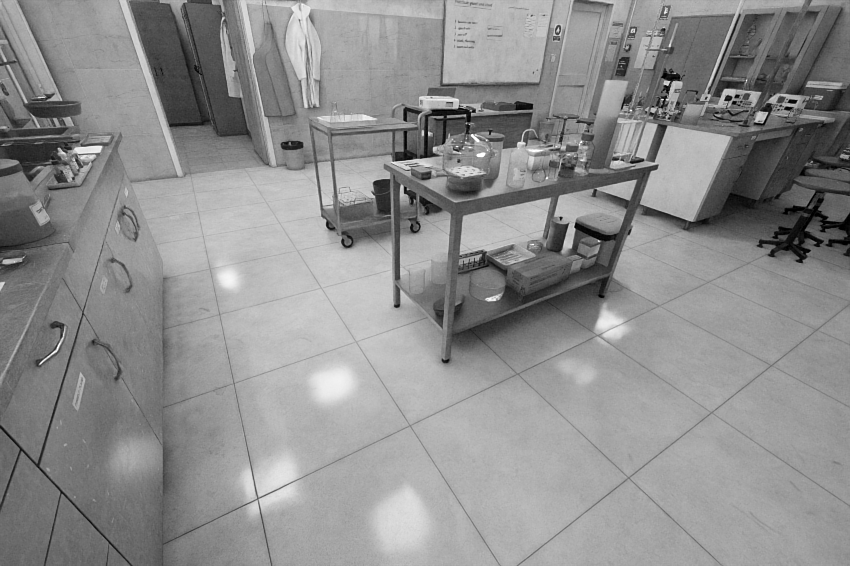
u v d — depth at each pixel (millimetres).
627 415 1609
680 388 1750
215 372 1753
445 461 1405
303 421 1538
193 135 6230
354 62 4648
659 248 3031
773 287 2557
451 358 1877
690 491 1334
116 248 1466
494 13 5251
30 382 677
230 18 4363
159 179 4188
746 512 1277
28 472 603
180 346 1896
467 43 5260
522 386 1733
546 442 1486
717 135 2960
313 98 4472
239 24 4027
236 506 1247
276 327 2046
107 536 781
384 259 2742
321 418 1552
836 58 4616
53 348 789
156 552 998
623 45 6705
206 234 3016
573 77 6704
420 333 2037
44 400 703
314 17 4214
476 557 1141
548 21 5753
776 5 4942
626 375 1811
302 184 4179
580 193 4184
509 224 3369
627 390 1730
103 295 1171
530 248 2515
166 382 1693
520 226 3337
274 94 4298
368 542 1167
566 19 5921
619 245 2178
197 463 1371
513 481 1347
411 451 1436
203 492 1283
